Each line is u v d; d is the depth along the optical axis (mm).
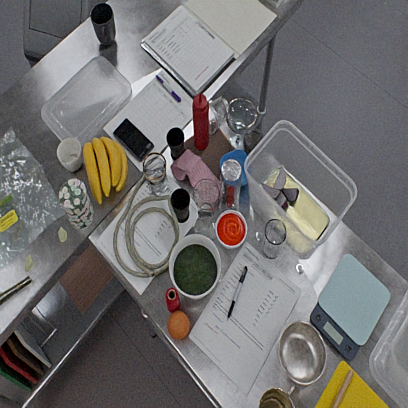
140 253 1305
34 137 1478
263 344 1192
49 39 1939
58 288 1895
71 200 1252
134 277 1275
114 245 1303
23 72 2792
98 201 1347
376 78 2750
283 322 1216
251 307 1233
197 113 1308
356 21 2952
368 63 2801
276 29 1710
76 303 1865
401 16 2968
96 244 1318
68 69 1599
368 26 2933
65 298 1876
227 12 1708
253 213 1356
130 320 2142
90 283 1900
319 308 1220
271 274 1272
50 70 1598
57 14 1901
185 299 1247
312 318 1208
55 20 1910
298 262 1290
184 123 1493
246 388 1145
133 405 1985
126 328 2127
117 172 1355
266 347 1188
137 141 1452
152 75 1585
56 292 1887
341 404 1121
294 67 2792
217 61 1582
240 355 1180
